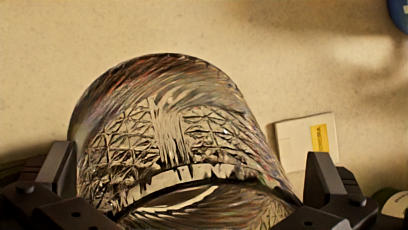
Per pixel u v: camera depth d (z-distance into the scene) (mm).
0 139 619
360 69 718
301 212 201
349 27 711
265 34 685
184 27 660
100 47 638
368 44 718
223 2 669
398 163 739
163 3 652
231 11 672
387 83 728
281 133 692
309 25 697
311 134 701
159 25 653
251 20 679
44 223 195
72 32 630
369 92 723
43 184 221
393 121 734
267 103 691
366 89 722
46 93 627
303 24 696
